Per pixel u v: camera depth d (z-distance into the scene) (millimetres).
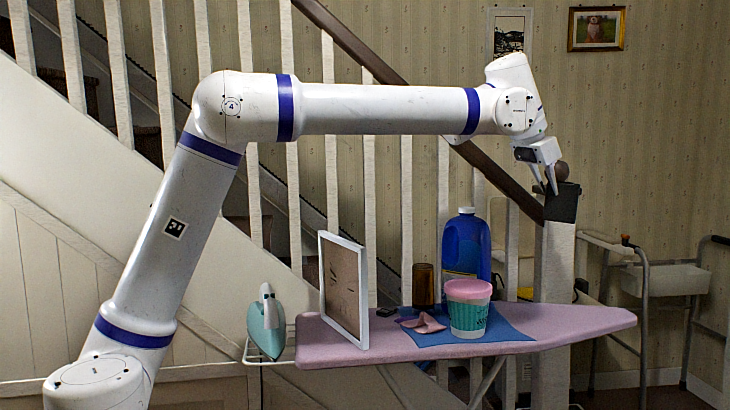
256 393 1639
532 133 1306
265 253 1584
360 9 2377
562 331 1406
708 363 2693
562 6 2494
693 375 2779
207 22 1467
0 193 1454
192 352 1599
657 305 2642
